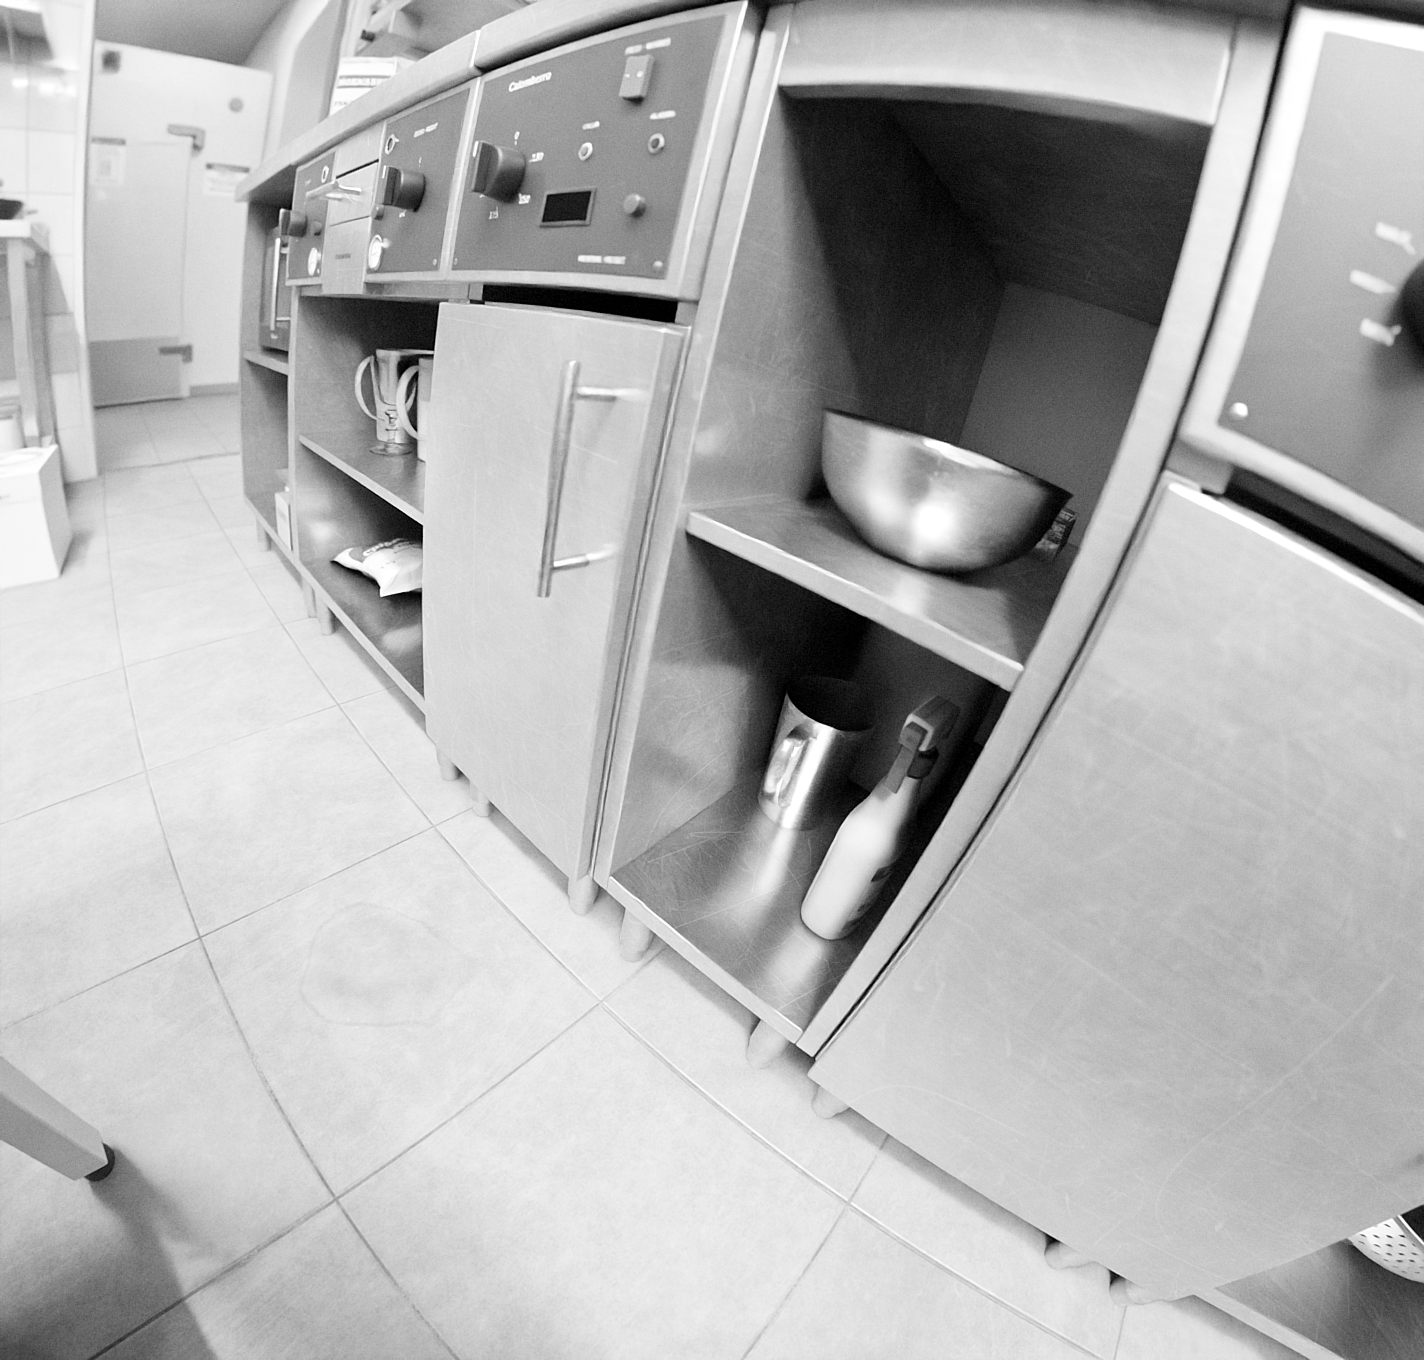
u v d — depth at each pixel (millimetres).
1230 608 193
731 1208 421
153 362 2641
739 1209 421
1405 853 153
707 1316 331
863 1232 409
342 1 1343
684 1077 533
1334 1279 225
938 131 351
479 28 840
